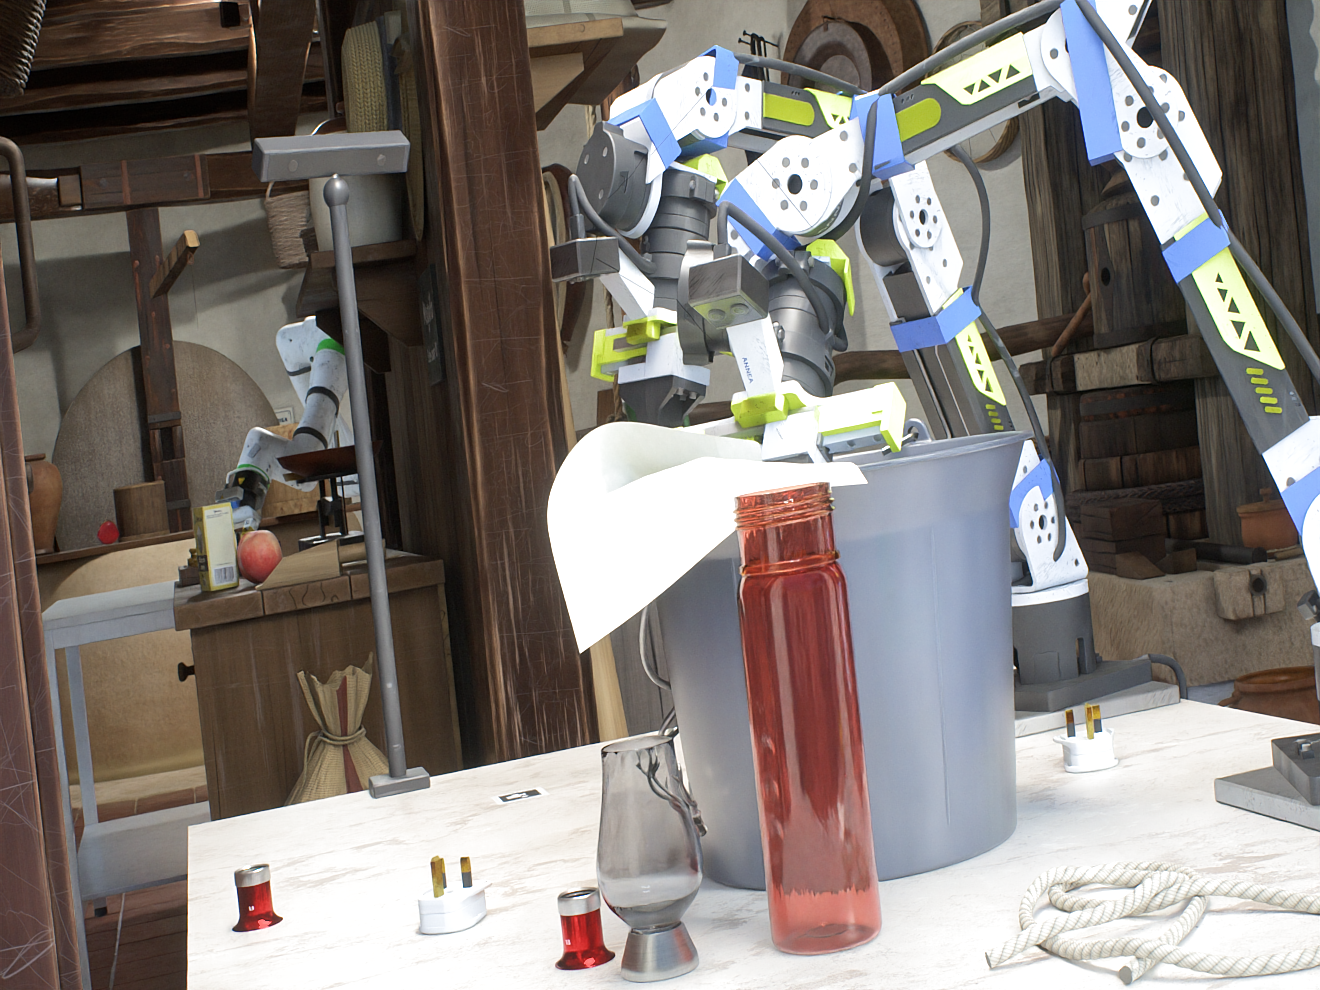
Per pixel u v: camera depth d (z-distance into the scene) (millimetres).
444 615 3525
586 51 3279
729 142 1713
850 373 7584
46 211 9927
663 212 1623
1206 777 1487
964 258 8371
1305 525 1311
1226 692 5336
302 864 1737
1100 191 7287
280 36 7999
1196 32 5705
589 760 2042
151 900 6278
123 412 10336
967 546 1342
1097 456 6572
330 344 5996
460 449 2828
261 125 9863
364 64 3363
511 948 1320
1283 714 4956
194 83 10195
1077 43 1331
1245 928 1094
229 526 3733
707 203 1625
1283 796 1314
